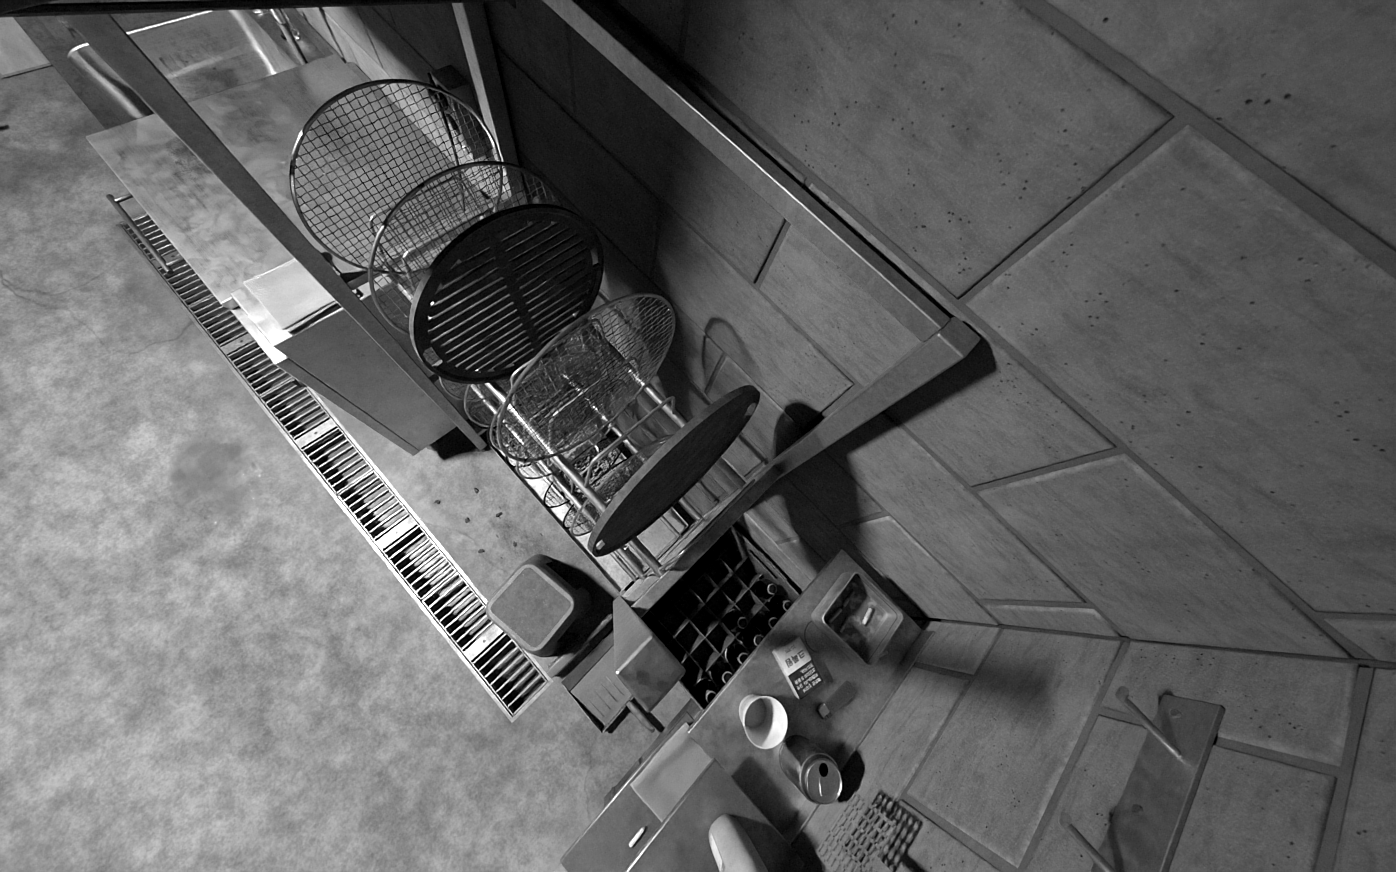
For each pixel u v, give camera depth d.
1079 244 0.353
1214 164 0.278
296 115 1.199
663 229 0.743
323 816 1.423
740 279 0.682
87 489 1.613
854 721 0.840
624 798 0.937
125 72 0.497
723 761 0.784
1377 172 0.240
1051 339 0.412
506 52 0.754
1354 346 0.284
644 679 0.300
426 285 0.617
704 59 0.490
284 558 1.641
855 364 0.620
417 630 1.633
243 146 1.141
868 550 0.939
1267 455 0.351
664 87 0.505
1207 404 0.358
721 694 0.819
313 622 1.590
